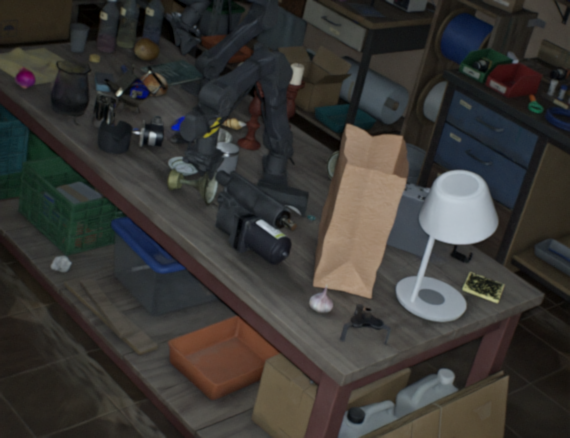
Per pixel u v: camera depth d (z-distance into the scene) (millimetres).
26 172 3648
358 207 2553
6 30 5520
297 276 2681
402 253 2905
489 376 2962
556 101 4162
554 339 4137
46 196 3714
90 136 3128
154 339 3249
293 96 3257
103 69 3596
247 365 3229
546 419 3659
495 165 4171
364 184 2522
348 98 5240
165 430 3193
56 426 3107
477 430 2919
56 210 3541
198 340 3227
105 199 3547
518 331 4132
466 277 2863
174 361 3134
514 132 4073
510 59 4268
